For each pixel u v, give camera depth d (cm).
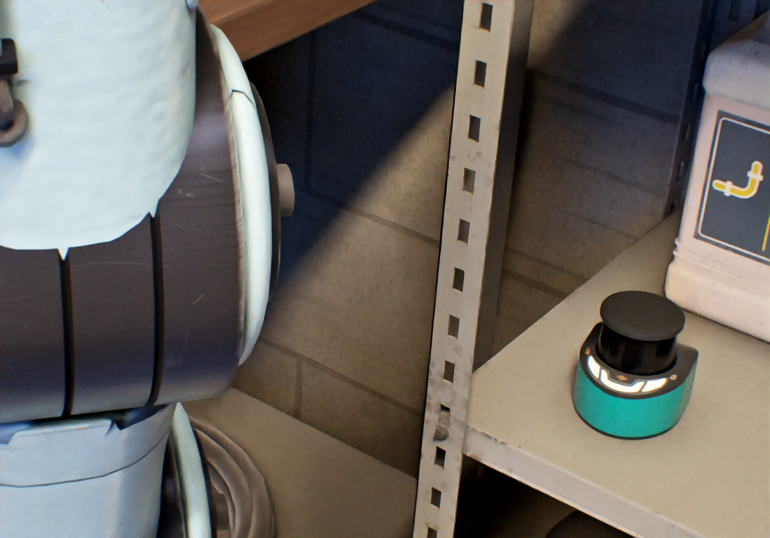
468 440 113.3
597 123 146.7
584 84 145.8
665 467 110.0
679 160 139.7
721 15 134.0
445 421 114.0
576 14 143.3
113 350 40.1
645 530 106.7
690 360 113.9
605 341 111.8
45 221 37.7
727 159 119.5
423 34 154.6
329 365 182.0
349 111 164.4
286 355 185.7
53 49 34.3
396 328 173.1
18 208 37.3
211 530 62.4
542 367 119.6
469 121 101.4
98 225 38.2
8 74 33.6
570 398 116.4
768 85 114.8
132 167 37.5
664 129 142.6
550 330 124.1
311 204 173.2
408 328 172.0
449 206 105.2
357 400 181.5
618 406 111.0
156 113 37.0
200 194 39.2
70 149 36.4
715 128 119.0
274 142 172.8
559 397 116.4
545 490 110.7
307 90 166.8
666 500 106.9
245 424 176.8
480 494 175.6
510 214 157.1
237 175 39.5
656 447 111.9
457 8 150.9
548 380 118.2
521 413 114.3
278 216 42.4
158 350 40.8
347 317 177.0
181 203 39.1
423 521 119.2
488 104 99.8
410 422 177.7
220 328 40.6
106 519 51.8
